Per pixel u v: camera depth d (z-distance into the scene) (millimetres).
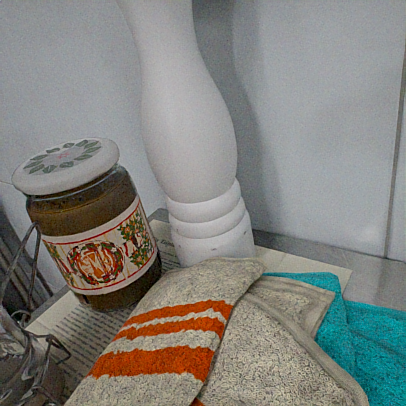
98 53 328
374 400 165
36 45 373
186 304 202
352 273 264
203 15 250
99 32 313
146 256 263
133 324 218
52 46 359
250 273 221
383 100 215
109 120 375
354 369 179
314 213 291
